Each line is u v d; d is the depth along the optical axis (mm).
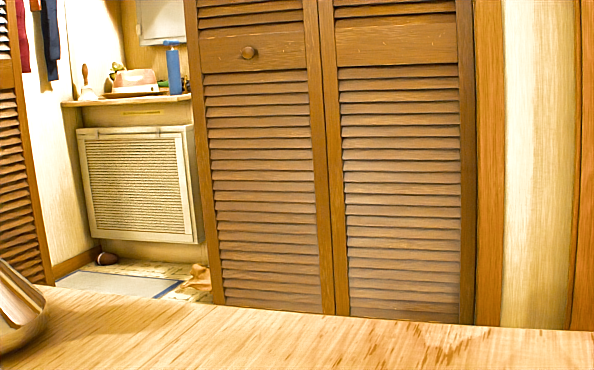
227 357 196
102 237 2571
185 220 2402
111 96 2367
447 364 182
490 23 1316
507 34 1321
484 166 1399
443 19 1400
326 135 1557
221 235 1737
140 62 2775
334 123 1542
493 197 1410
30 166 1925
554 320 1442
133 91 2385
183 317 229
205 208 1723
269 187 1650
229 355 197
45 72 2317
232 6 1566
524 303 1457
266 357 194
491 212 1420
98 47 2611
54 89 2370
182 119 2377
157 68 2754
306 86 1551
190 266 2494
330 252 1632
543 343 190
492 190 1407
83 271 2484
